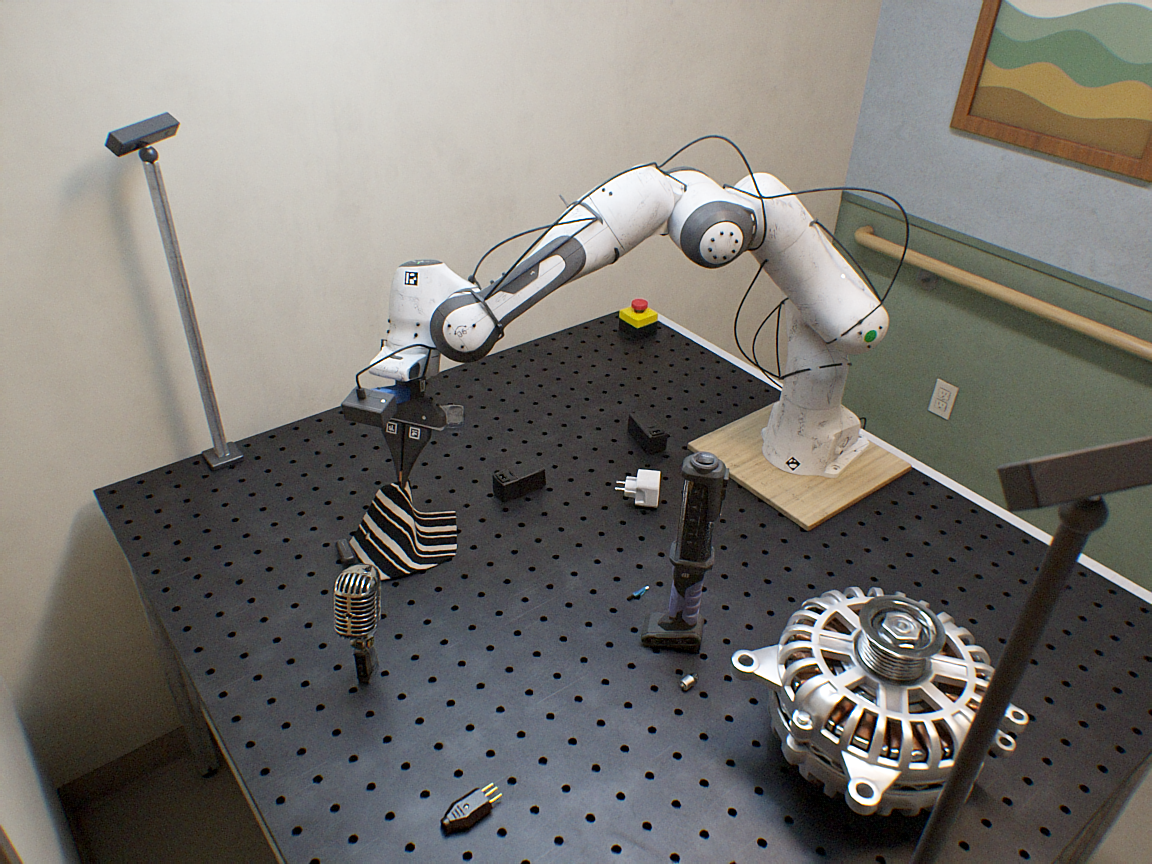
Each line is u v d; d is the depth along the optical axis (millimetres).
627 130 2075
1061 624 1421
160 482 1647
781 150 2456
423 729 1223
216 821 1989
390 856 1074
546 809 1131
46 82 1327
